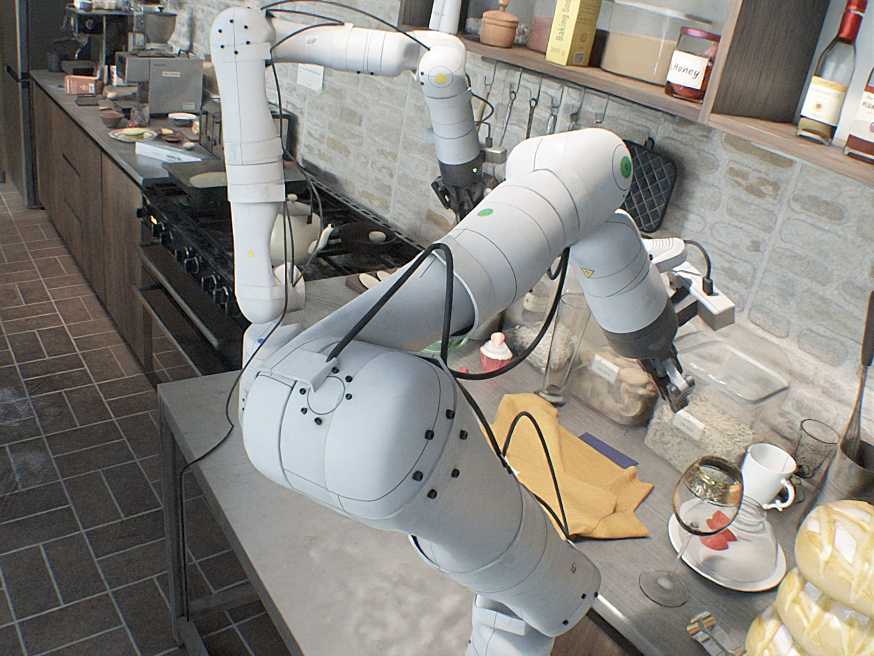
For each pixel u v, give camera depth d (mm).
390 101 2148
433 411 349
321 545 1093
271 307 1159
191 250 1995
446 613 1013
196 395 1388
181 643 1748
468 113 1111
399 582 1053
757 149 1283
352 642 940
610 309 652
